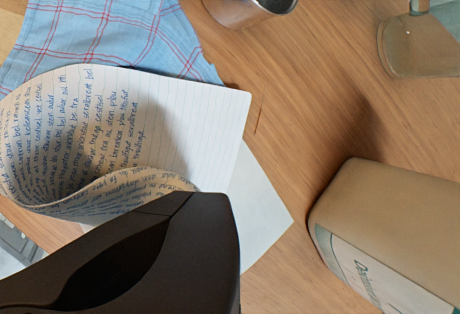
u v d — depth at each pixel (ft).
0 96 0.471
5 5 0.555
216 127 0.304
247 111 0.268
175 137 0.327
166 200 0.204
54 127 0.372
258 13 0.192
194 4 0.361
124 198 0.297
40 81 0.401
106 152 0.352
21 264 0.741
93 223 0.365
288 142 0.207
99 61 0.361
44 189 0.384
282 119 0.226
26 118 0.353
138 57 0.362
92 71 0.357
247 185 0.252
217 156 0.301
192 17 0.365
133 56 0.358
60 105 0.364
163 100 0.334
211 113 0.307
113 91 0.343
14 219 0.531
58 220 0.480
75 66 0.377
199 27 0.358
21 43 0.515
